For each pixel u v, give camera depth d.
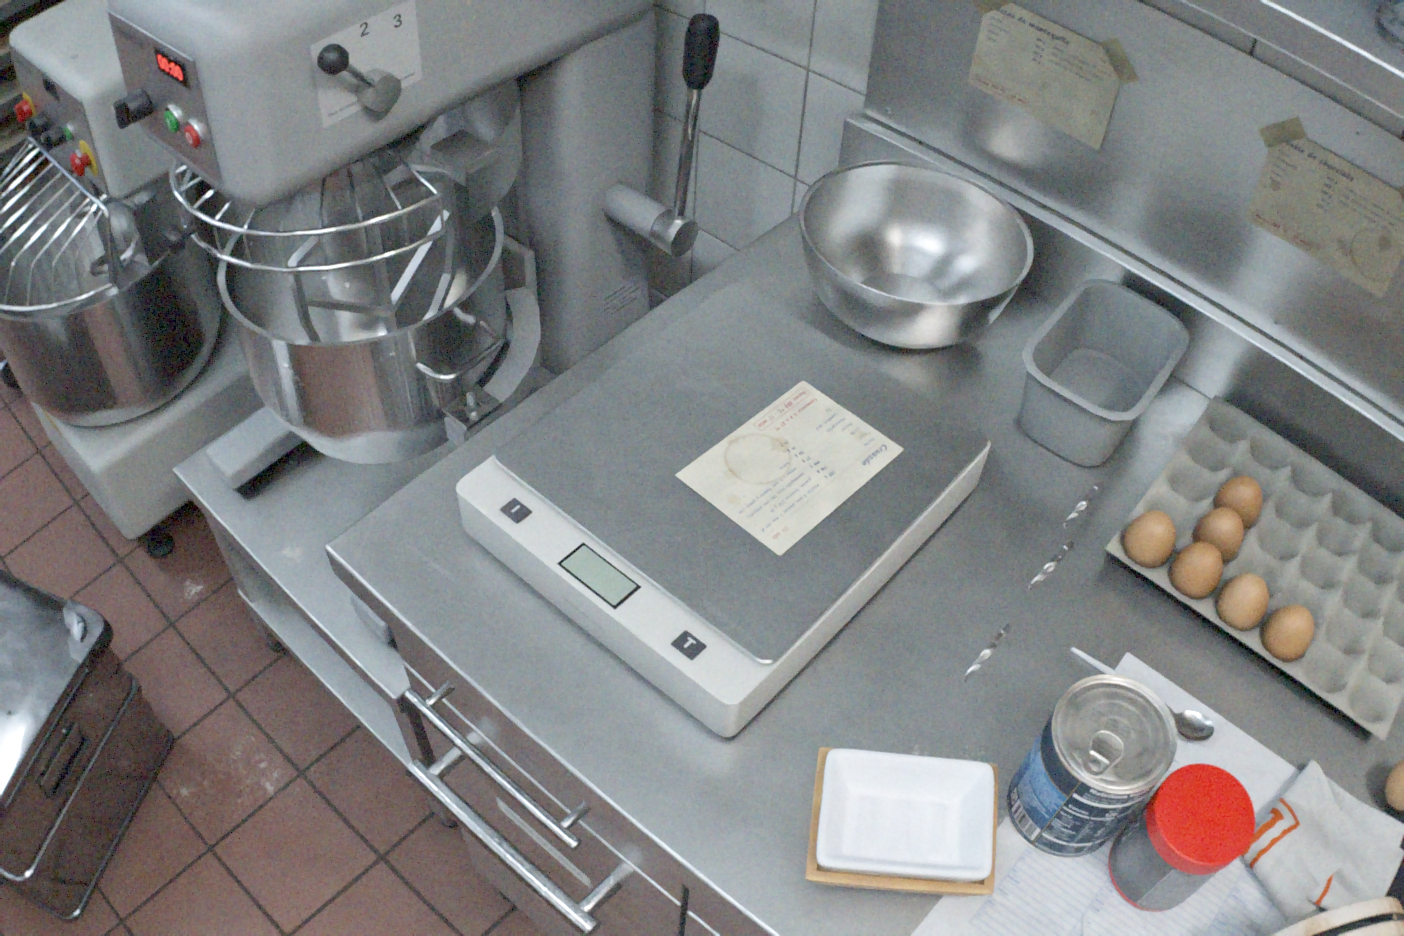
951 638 0.860
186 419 1.820
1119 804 0.667
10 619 1.448
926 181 1.109
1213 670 0.843
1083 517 0.942
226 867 1.586
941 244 1.133
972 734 0.806
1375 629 0.834
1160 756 0.672
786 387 0.942
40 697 1.371
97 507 2.026
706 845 0.745
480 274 1.392
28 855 1.353
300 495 1.484
